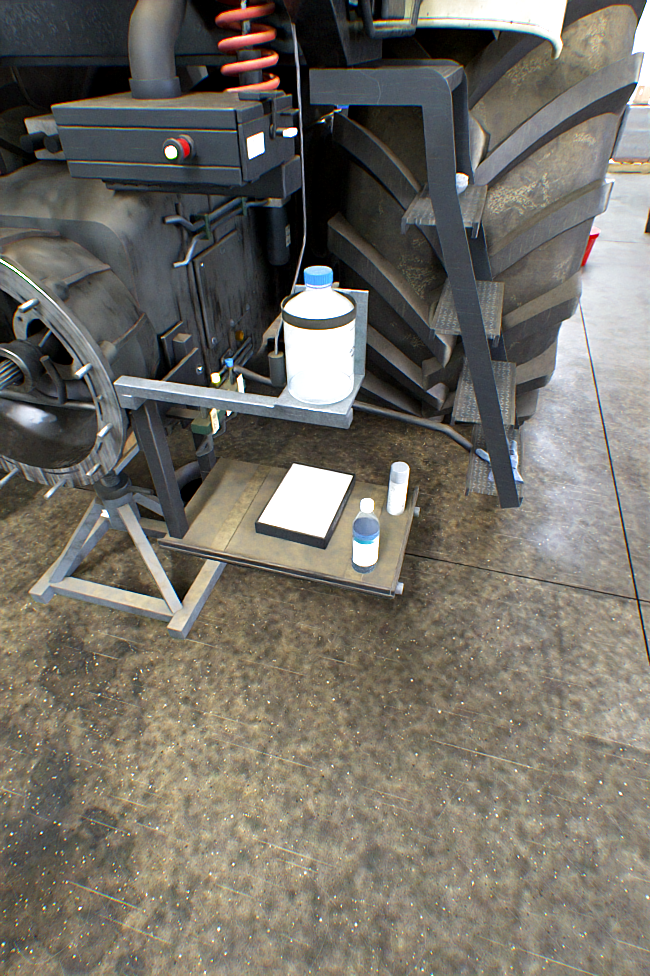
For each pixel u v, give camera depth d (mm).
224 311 1834
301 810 1503
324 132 2440
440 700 1742
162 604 1977
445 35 1577
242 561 1526
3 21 1255
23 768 1601
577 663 1834
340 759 1606
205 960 1264
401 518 1662
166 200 1442
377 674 1815
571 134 1562
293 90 2231
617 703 1725
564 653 1864
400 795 1528
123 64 1269
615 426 2906
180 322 1588
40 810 1513
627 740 1635
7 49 1292
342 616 1996
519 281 1777
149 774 1582
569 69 1522
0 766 1606
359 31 1154
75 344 1186
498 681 1789
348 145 1673
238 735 1665
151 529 2278
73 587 2045
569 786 1539
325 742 1645
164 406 1462
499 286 1623
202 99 989
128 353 1346
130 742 1654
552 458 2701
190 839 1453
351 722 1691
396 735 1658
